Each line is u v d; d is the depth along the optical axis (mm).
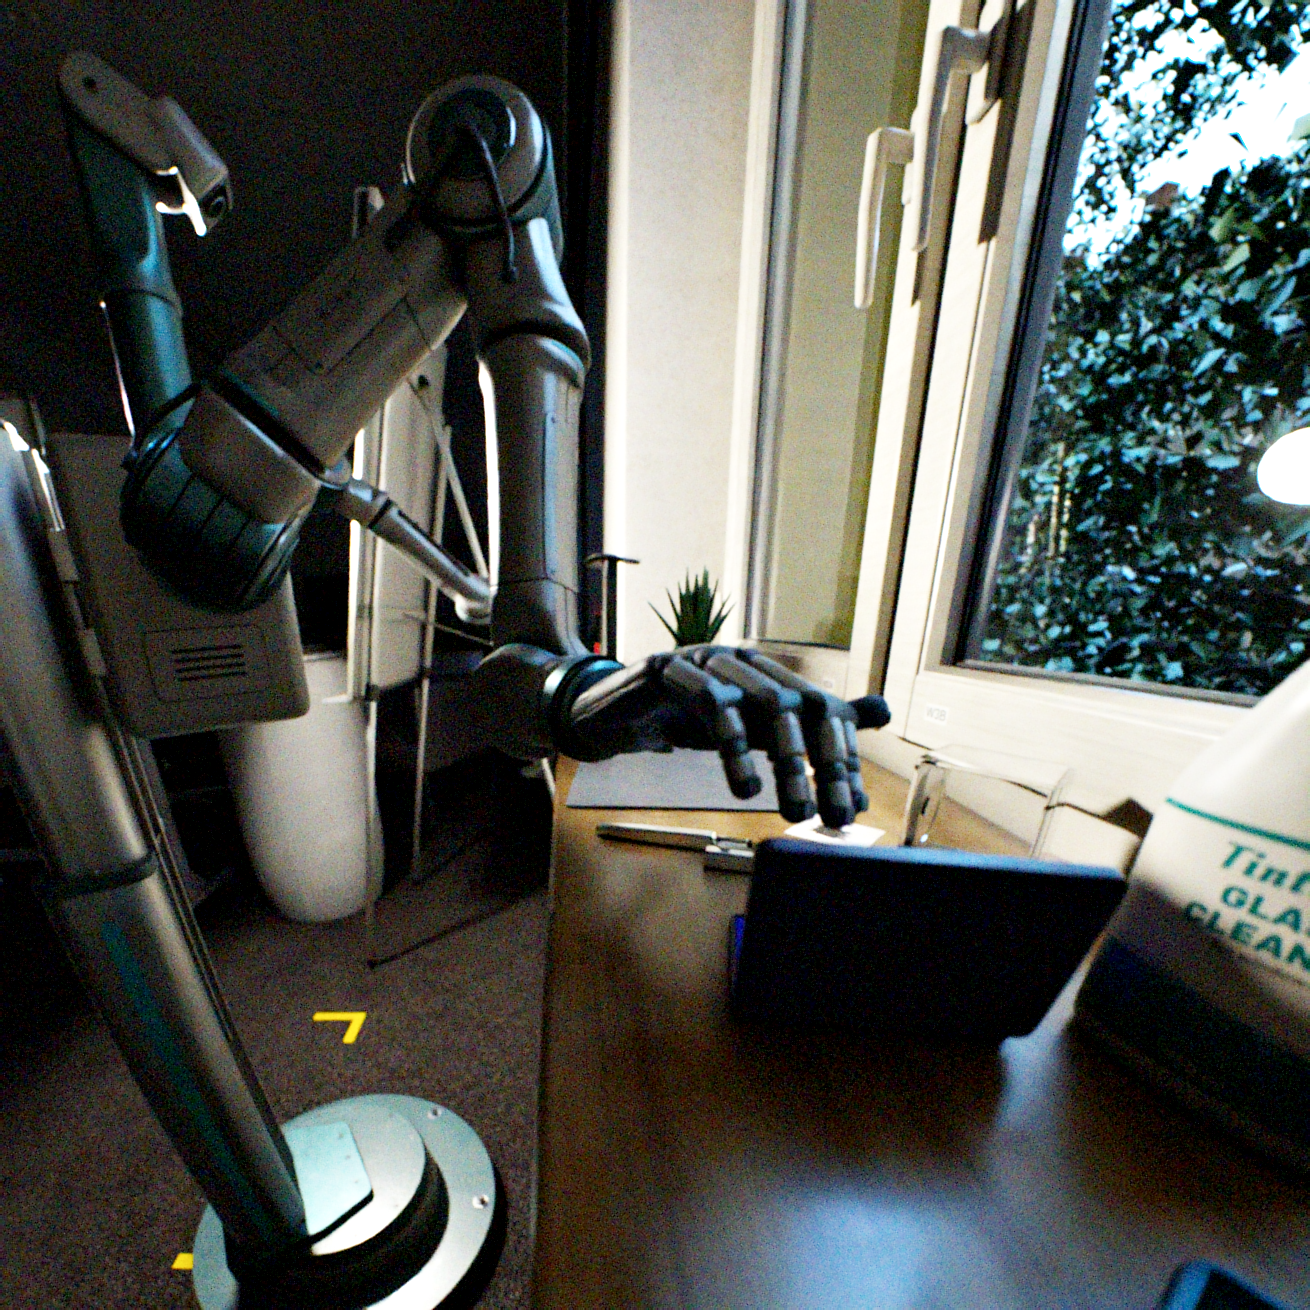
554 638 353
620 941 275
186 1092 604
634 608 1206
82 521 366
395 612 1451
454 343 4425
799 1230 139
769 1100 181
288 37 1823
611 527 1399
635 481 1086
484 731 388
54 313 3415
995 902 157
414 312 308
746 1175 155
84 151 340
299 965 1708
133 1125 1109
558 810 458
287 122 2199
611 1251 135
